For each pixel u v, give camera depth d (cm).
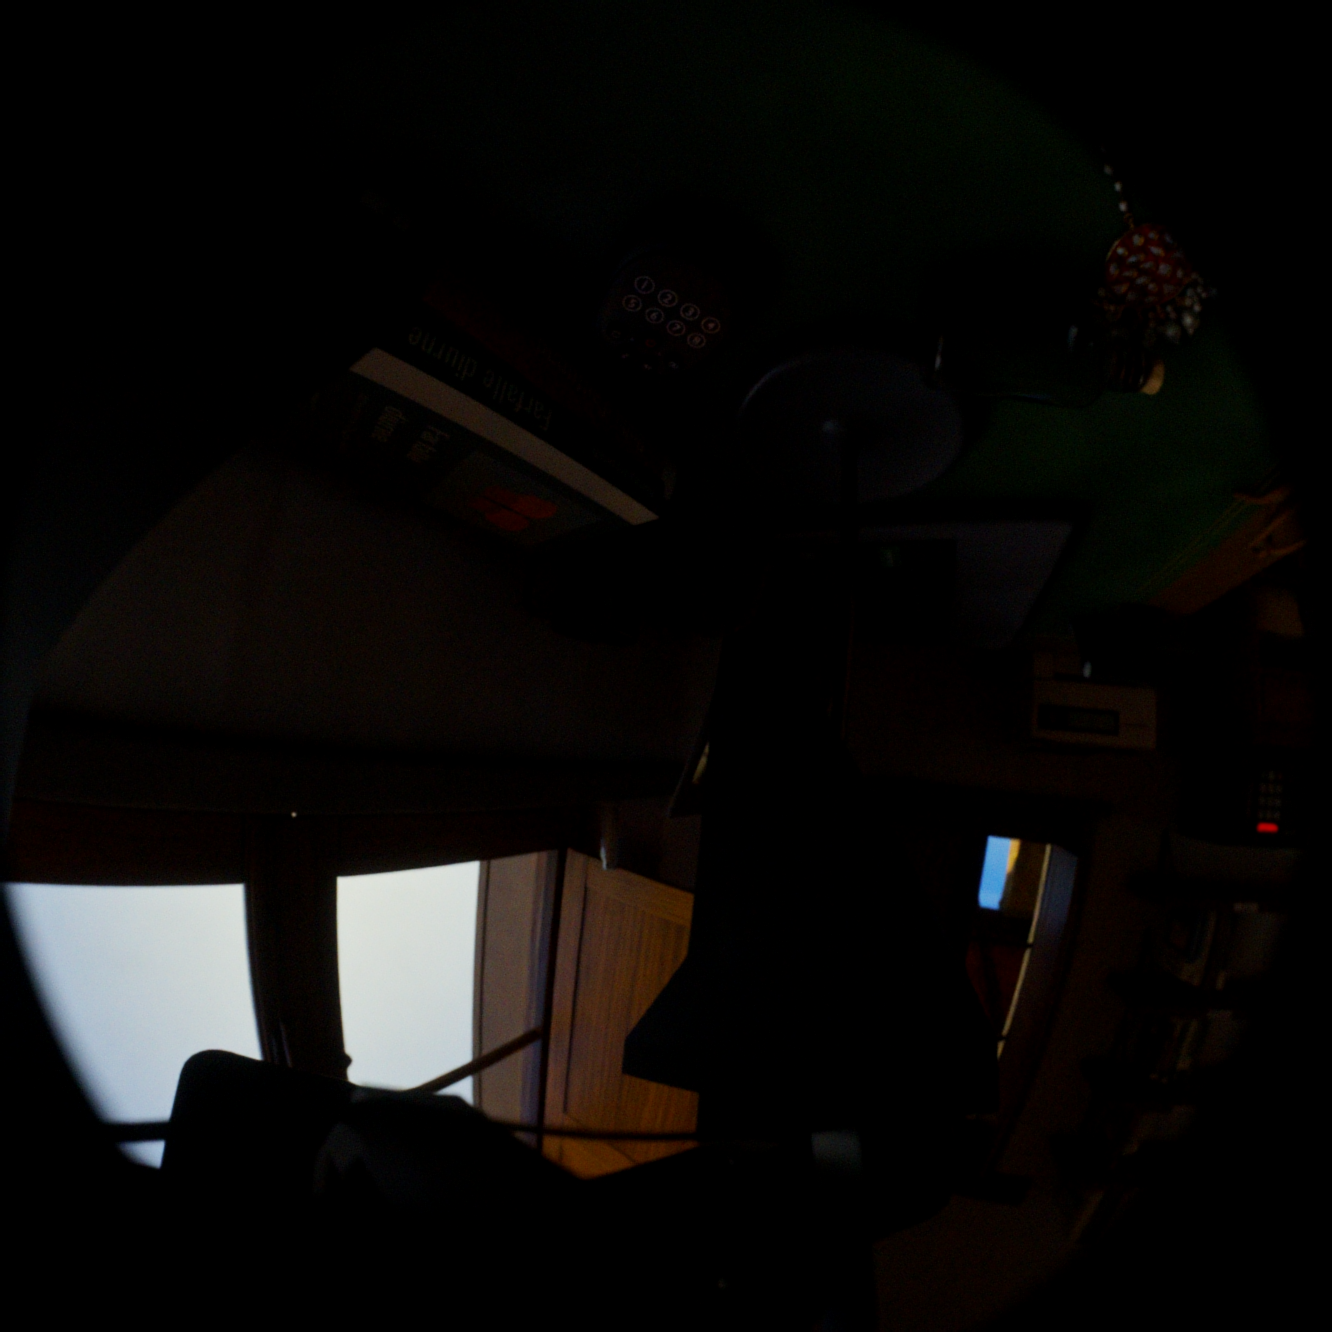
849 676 18.7
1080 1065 84.5
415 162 8.3
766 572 32.2
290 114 5.2
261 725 23.6
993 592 31.0
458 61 5.4
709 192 9.9
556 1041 68.2
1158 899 71.5
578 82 6.5
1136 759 94.2
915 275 10.9
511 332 15.1
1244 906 50.8
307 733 26.6
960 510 23.5
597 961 66.0
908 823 149.1
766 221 10.6
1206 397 8.0
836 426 19.4
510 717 44.1
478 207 10.5
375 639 31.1
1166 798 85.7
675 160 8.9
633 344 15.9
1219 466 10.2
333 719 28.4
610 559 36.0
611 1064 61.7
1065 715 83.4
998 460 18.7
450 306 12.7
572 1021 67.1
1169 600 23.4
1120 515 17.9
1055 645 42.9
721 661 8.5
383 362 12.5
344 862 41.6
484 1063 60.0
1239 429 7.8
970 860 134.3
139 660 16.0
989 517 22.3
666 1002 6.5
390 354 12.2
